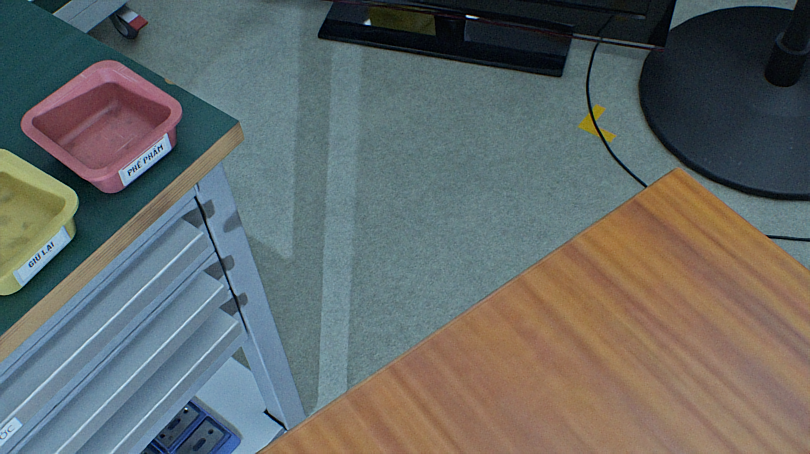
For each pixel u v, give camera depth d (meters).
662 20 1.877
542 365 0.759
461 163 1.864
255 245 1.776
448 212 1.791
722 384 0.738
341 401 0.752
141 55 2.128
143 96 0.851
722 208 0.842
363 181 1.854
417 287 1.692
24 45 0.960
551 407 0.736
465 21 2.101
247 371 1.431
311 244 1.768
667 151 1.846
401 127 1.935
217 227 0.966
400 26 2.106
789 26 1.746
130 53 2.135
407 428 0.734
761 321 0.769
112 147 0.857
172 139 0.840
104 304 0.850
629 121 1.901
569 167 1.838
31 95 0.913
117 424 0.969
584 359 0.760
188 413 1.383
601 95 1.951
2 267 0.731
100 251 0.798
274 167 1.893
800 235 1.702
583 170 1.831
